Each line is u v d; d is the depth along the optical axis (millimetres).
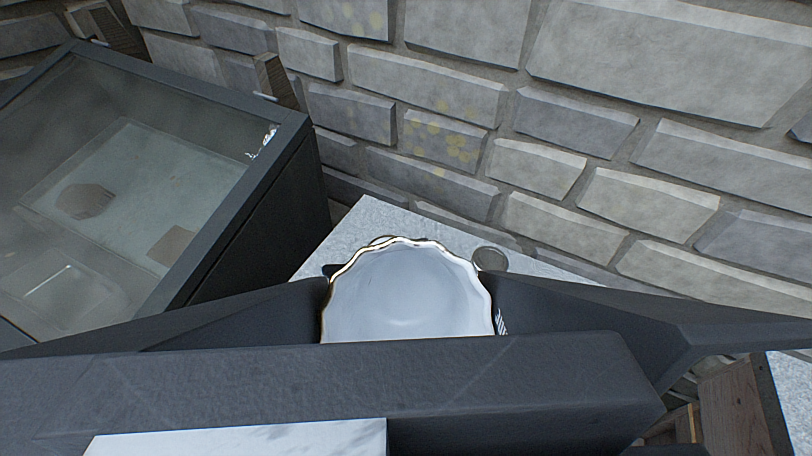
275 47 831
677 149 579
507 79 643
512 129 706
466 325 131
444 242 599
